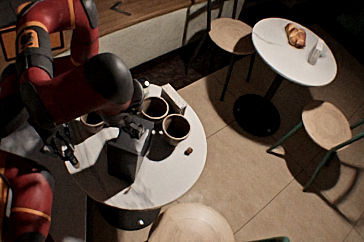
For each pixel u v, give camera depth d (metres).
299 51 1.798
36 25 0.666
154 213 1.774
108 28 1.795
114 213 1.715
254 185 2.027
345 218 1.991
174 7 2.045
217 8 2.454
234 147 2.173
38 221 0.775
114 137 1.219
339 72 2.963
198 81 2.466
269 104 2.449
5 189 0.743
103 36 1.851
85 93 0.501
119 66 0.514
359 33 3.293
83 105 0.509
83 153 1.151
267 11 3.318
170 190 1.138
